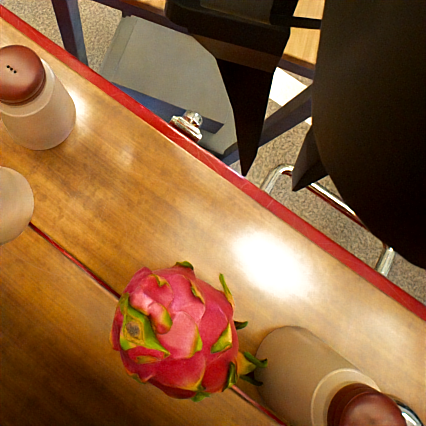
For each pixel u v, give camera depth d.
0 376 0.286
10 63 0.257
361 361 0.299
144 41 1.011
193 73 0.986
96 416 0.280
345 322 0.308
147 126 0.359
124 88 0.977
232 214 0.335
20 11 1.309
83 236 0.324
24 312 0.302
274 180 0.363
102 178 0.341
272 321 0.307
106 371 0.291
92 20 1.308
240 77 0.114
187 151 0.366
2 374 0.287
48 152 0.347
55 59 0.378
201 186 0.342
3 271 0.312
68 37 0.665
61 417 0.279
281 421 0.294
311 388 0.226
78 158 0.346
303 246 0.328
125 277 0.314
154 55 0.998
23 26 0.404
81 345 0.296
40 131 0.306
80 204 0.333
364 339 0.304
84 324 0.301
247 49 0.091
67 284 0.311
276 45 0.087
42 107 0.277
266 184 0.362
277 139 1.192
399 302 0.327
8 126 0.303
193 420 0.281
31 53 0.262
